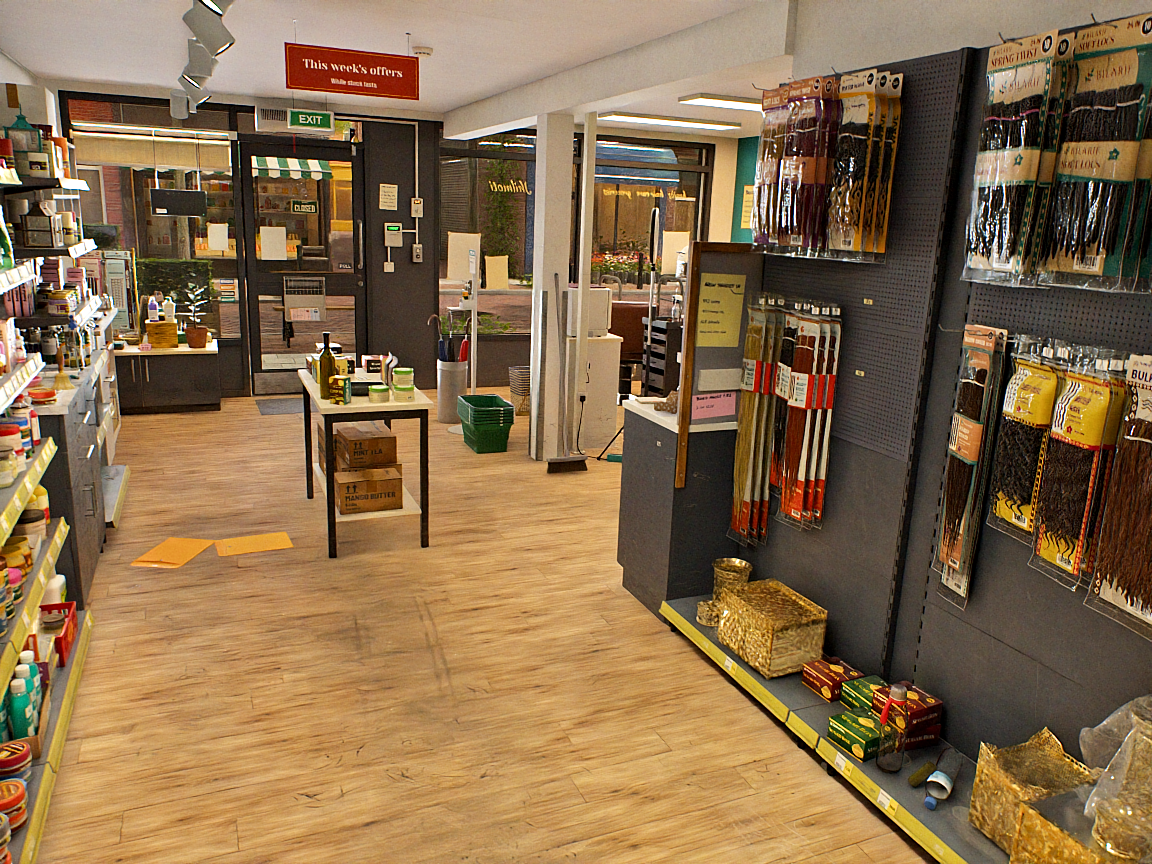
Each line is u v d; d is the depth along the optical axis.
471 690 3.060
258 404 7.219
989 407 2.369
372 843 2.306
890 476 2.776
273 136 7.098
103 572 3.893
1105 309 2.081
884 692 2.621
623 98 4.570
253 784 2.522
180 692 2.973
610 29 3.903
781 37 3.203
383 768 2.616
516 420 7.058
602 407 6.265
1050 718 2.287
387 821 2.391
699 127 7.548
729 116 6.964
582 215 5.796
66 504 3.190
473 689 3.067
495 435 6.038
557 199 5.538
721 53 3.569
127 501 4.809
